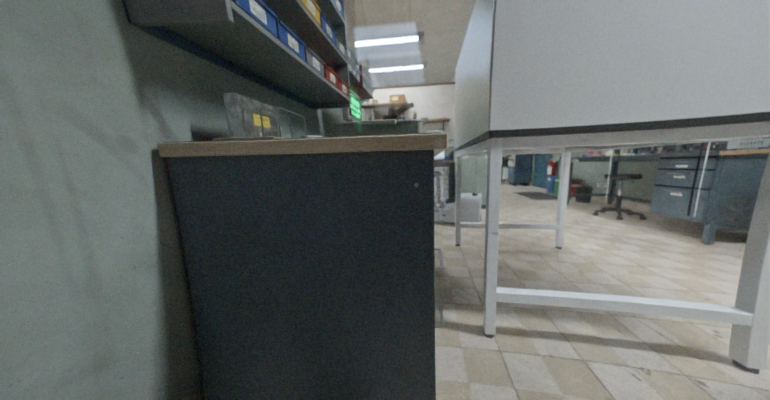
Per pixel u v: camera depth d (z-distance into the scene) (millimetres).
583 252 1959
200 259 535
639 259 1826
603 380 859
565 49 814
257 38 556
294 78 804
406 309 493
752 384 888
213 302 549
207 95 612
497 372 879
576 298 962
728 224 2079
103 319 434
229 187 497
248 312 543
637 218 3004
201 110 596
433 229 458
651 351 989
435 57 5678
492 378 856
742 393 854
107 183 434
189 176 504
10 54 360
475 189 3677
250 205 498
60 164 389
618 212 2977
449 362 921
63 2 405
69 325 401
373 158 450
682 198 2236
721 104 792
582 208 3639
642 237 2310
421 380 515
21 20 371
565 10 798
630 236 2340
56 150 386
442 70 6489
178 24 467
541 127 861
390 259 479
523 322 1137
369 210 468
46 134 379
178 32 540
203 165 496
